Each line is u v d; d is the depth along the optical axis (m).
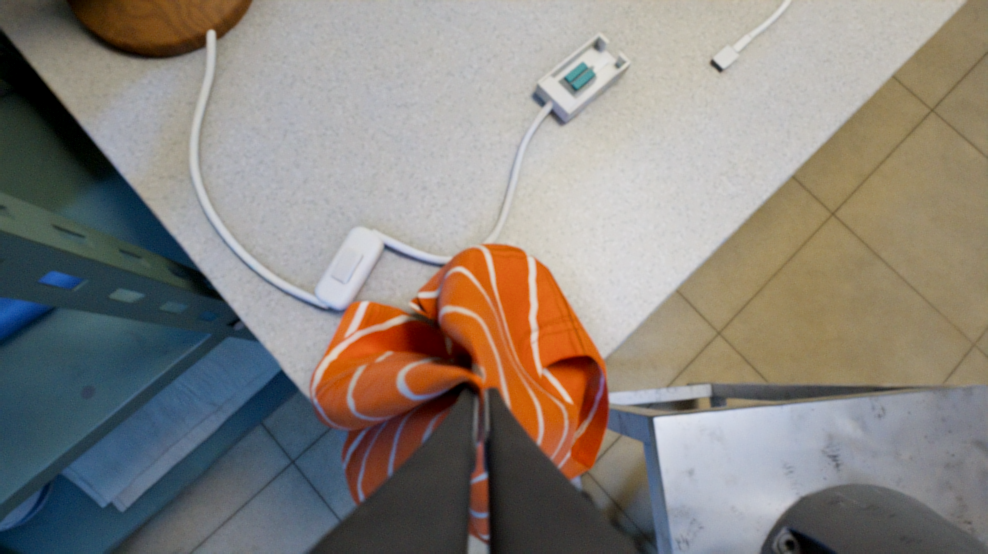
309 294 0.307
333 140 0.338
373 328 0.295
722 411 0.481
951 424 0.491
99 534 0.760
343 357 0.285
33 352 0.438
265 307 0.310
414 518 0.072
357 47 0.356
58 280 0.425
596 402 0.323
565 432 0.236
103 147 0.328
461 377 0.143
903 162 1.328
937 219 1.295
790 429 0.481
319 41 0.355
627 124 0.354
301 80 0.347
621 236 0.334
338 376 0.250
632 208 0.339
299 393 1.108
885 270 1.254
